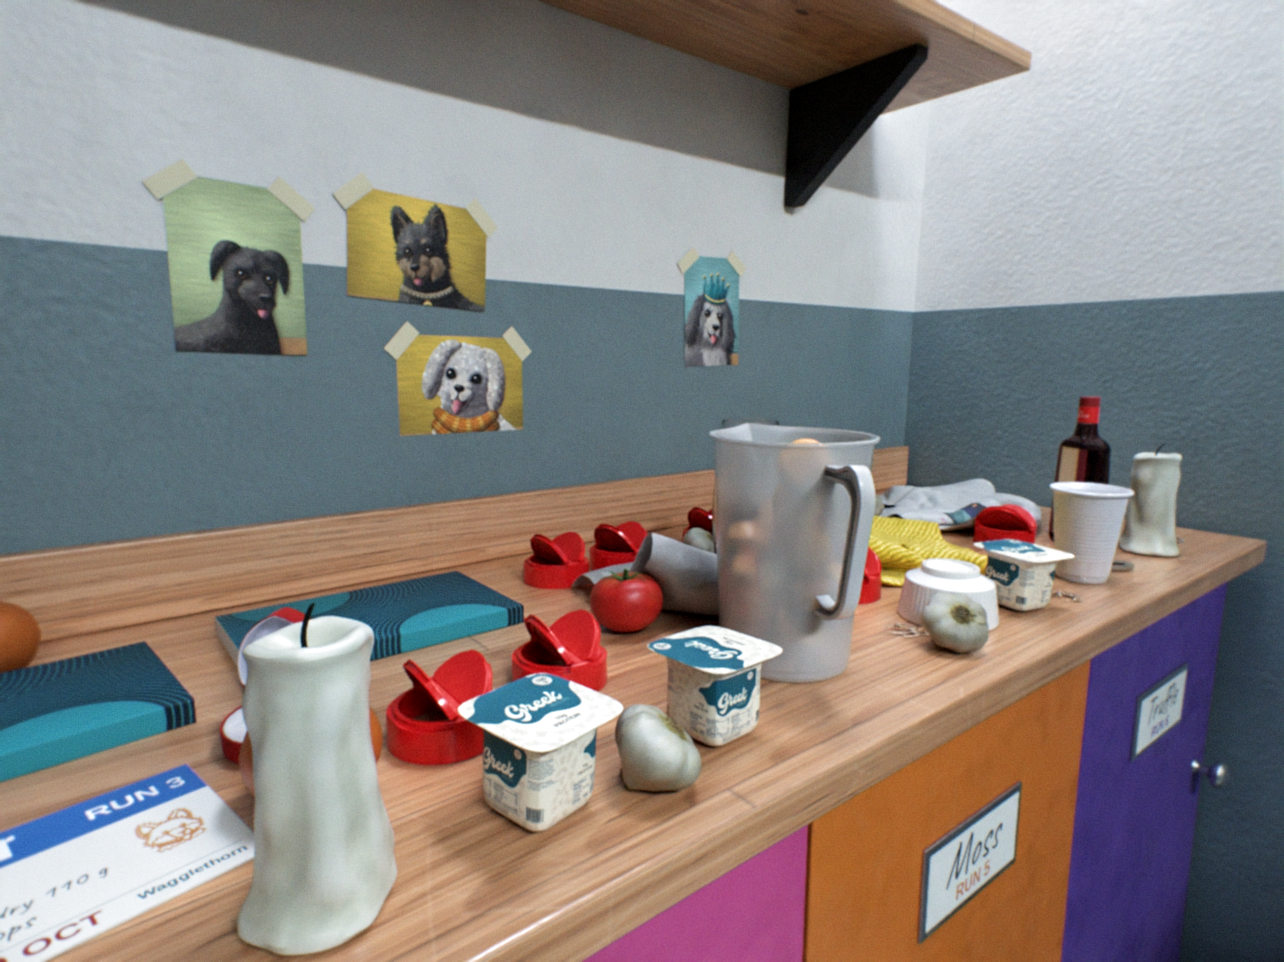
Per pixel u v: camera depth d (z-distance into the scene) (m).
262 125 0.629
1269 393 0.919
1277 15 0.886
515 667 0.489
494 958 0.278
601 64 0.823
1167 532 0.840
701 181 0.935
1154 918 0.947
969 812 0.585
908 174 1.202
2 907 0.301
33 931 0.289
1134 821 0.849
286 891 0.279
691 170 0.922
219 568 0.638
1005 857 0.631
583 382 0.865
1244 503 0.947
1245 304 0.928
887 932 0.527
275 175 0.640
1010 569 0.650
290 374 0.668
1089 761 0.736
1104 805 0.779
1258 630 0.950
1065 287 1.081
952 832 0.565
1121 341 1.033
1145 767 0.849
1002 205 1.138
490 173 0.759
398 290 0.716
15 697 0.449
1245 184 0.919
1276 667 0.941
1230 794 0.992
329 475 0.701
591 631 0.493
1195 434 0.979
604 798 0.372
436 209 0.728
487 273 0.772
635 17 0.797
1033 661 0.550
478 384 0.781
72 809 0.363
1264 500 0.932
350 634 0.283
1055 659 0.574
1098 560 0.728
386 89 0.686
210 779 0.389
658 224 0.902
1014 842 0.638
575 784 0.351
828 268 1.112
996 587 0.662
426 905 0.301
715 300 0.976
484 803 0.368
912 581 0.625
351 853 0.286
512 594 0.687
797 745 0.424
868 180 1.141
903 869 0.530
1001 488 1.180
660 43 0.861
